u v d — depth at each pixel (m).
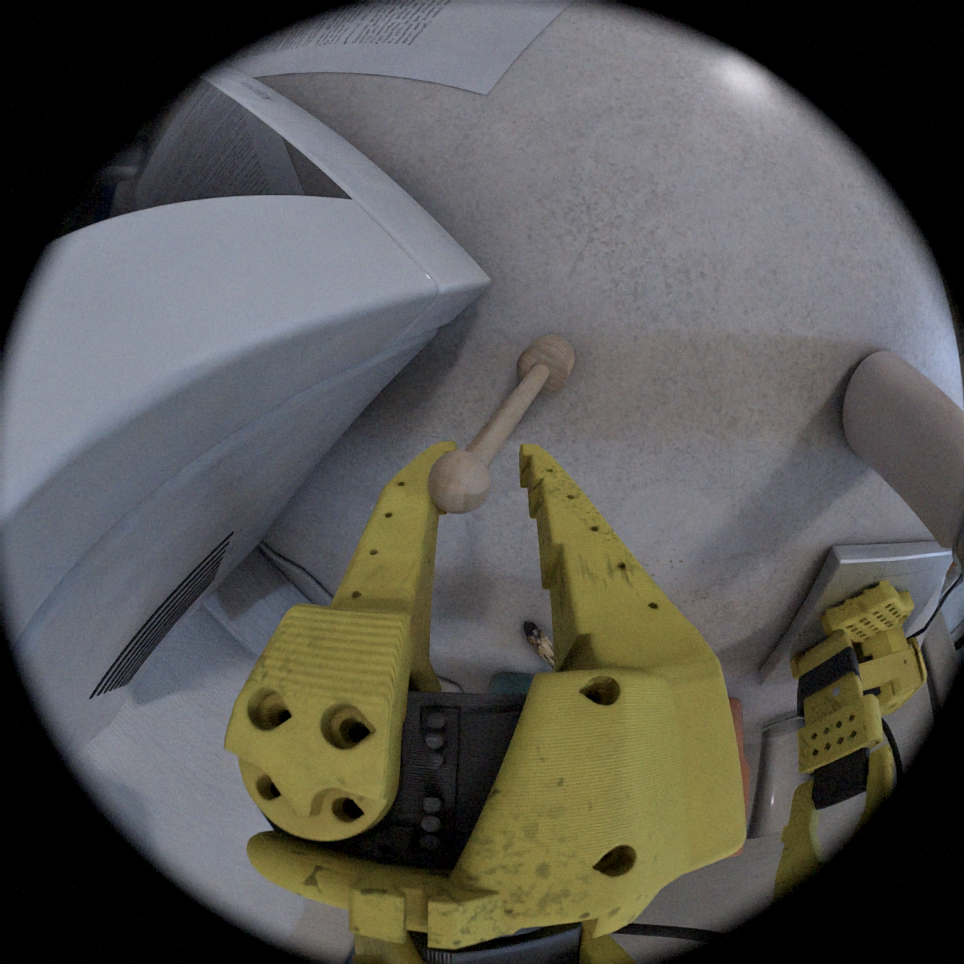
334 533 0.283
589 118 0.083
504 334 0.152
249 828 0.196
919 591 0.107
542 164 0.102
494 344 0.156
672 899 0.190
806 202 0.067
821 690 0.115
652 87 0.063
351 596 0.056
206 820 0.166
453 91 0.085
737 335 0.116
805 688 0.124
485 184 0.113
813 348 0.102
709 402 0.136
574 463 0.177
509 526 0.215
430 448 0.092
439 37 0.062
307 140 0.073
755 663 0.217
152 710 0.196
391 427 0.201
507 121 0.092
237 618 0.308
